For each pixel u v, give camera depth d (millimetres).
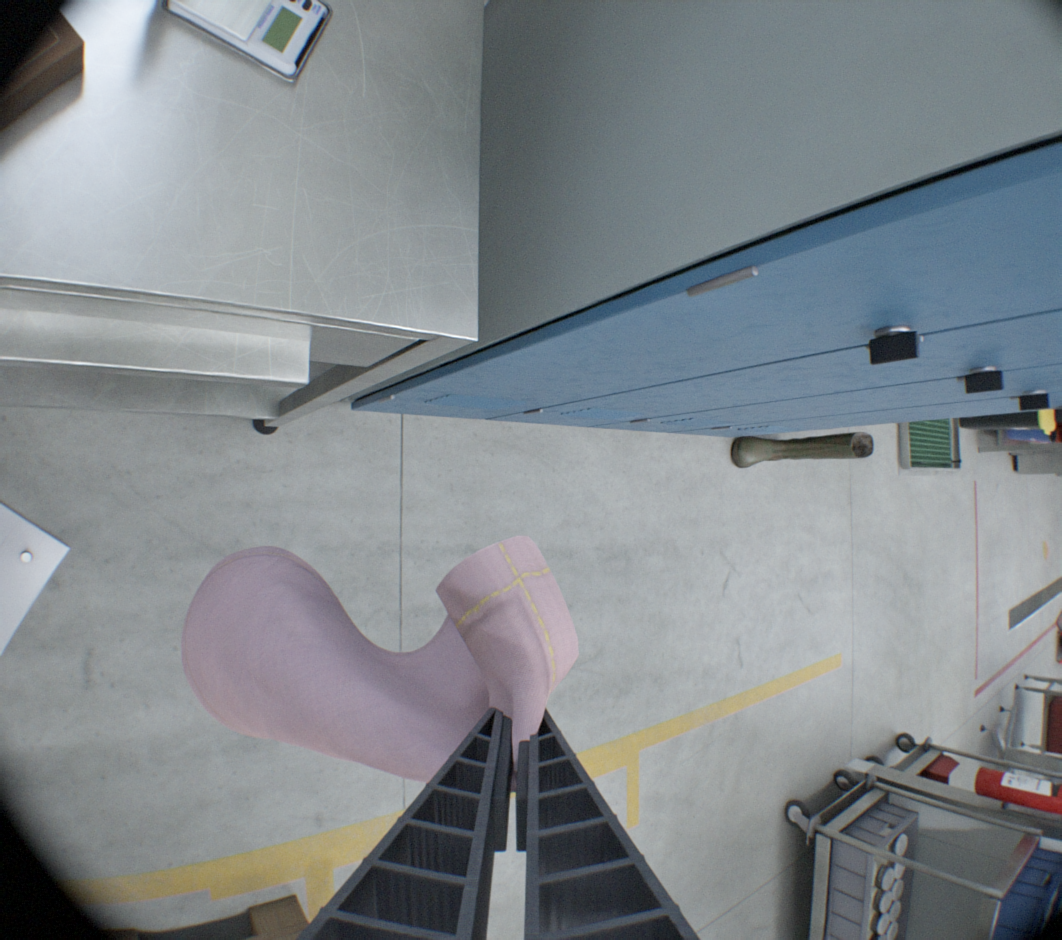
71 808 867
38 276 287
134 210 318
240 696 174
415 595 1303
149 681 976
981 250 358
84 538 930
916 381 848
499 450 1457
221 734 1042
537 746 101
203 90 342
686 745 1814
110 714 930
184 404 862
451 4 458
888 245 359
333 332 428
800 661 2231
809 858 2242
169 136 330
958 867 2000
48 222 289
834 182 349
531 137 632
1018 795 1865
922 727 2964
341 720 136
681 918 58
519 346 644
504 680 113
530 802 82
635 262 492
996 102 272
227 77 351
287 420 981
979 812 1967
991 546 3789
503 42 694
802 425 1493
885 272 407
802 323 544
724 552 1975
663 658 1770
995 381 729
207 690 204
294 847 1101
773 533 2157
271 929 973
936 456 3130
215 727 1037
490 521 1430
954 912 1978
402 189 426
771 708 2101
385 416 1284
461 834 74
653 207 477
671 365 734
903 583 2844
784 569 2189
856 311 503
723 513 1983
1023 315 505
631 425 1461
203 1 329
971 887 1533
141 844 932
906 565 2874
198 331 405
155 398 837
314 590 227
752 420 1369
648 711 1720
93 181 304
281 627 176
